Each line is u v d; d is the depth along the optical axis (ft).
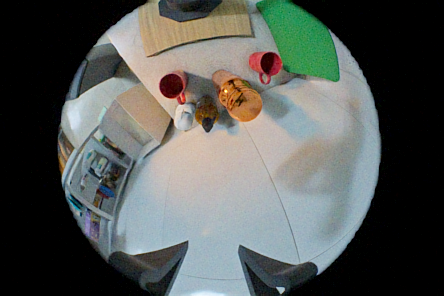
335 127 0.576
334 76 0.571
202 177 0.956
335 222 0.281
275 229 0.457
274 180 0.642
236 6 0.547
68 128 2.649
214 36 0.827
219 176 0.877
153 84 1.125
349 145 0.439
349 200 0.286
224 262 0.435
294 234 0.386
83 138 3.706
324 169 0.494
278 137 0.827
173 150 1.546
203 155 1.140
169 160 1.427
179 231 0.697
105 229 1.218
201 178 0.954
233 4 0.525
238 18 0.674
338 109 0.623
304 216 0.417
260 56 0.828
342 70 0.433
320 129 0.652
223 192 0.768
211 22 0.702
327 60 0.519
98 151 1.501
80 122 3.014
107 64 1.622
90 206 0.812
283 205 0.520
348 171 0.376
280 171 0.657
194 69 1.103
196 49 0.944
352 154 0.398
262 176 0.702
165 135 2.153
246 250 0.218
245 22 0.710
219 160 0.989
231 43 0.931
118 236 0.921
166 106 1.357
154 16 0.493
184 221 0.743
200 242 0.582
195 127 1.651
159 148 1.890
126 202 1.365
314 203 0.426
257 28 0.788
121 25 0.378
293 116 0.872
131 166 2.061
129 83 2.953
